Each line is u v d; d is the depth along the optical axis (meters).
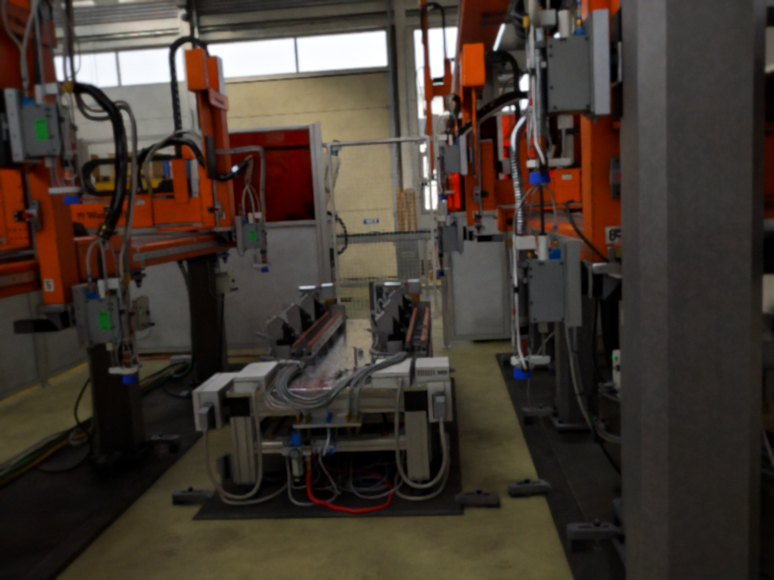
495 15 4.938
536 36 1.882
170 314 6.860
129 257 3.559
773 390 4.414
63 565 2.797
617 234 2.031
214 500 3.339
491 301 6.592
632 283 1.835
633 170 1.775
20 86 2.820
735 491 1.763
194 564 2.776
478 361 5.998
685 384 1.737
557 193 5.233
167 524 3.153
